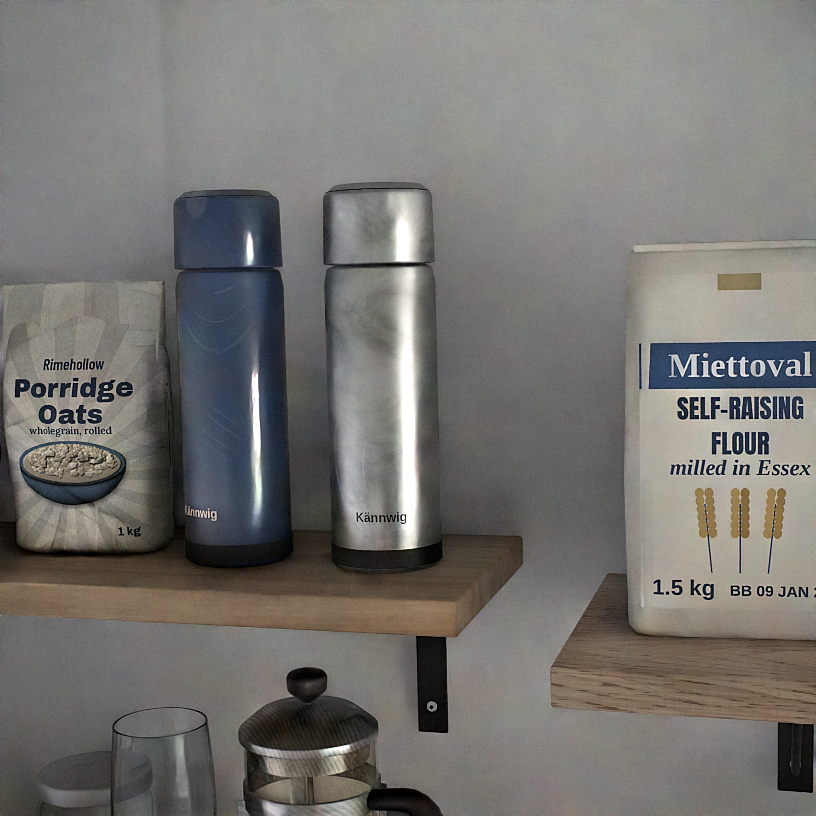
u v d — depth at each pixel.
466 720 0.993
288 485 0.900
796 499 0.750
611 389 0.939
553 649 0.969
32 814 1.106
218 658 1.045
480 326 0.961
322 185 0.983
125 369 0.919
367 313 0.831
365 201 0.825
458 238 0.959
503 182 0.946
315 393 1.000
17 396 0.931
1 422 1.077
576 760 0.973
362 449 0.840
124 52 1.016
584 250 0.935
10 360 0.939
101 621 1.070
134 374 0.918
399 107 0.961
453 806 1.003
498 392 0.962
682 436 0.759
